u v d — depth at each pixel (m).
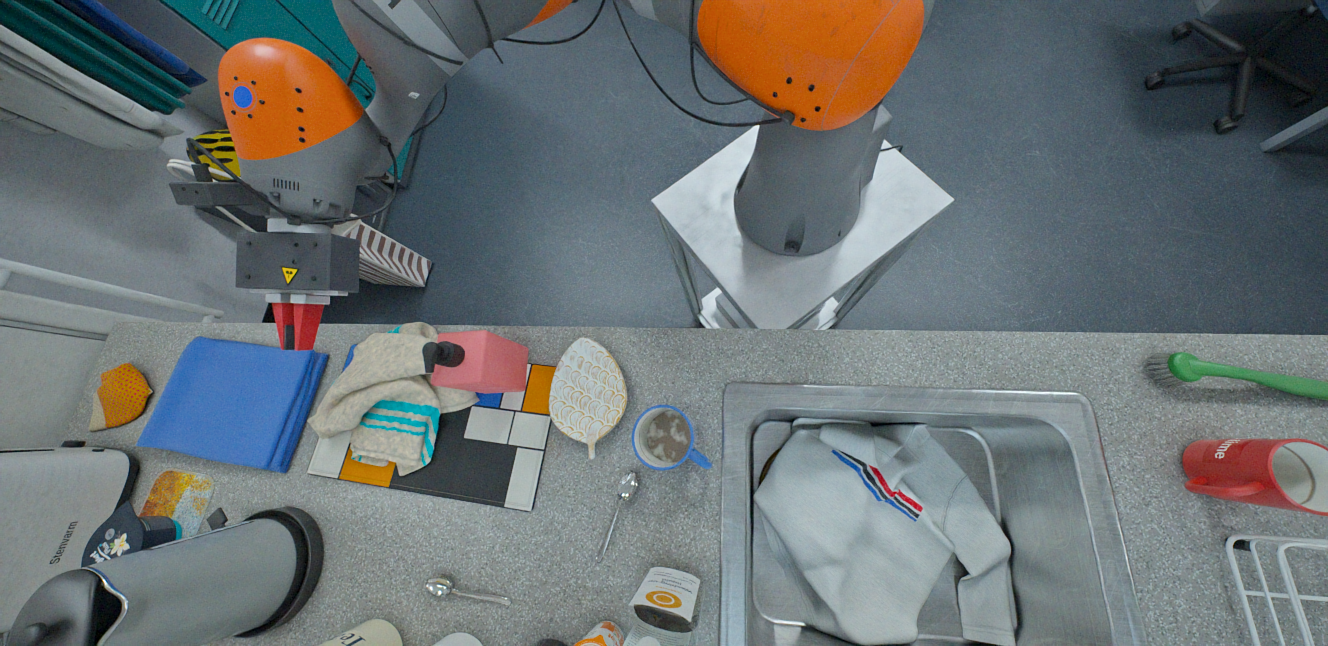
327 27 1.577
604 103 1.994
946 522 0.690
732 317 1.349
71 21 0.963
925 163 1.696
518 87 2.092
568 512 0.611
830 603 0.635
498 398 0.671
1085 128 1.655
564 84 2.060
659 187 1.819
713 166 0.809
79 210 1.263
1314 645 0.454
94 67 1.002
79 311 0.792
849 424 0.730
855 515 0.671
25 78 0.937
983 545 0.668
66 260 1.239
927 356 0.612
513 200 1.895
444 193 1.955
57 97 0.992
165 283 1.455
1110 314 1.444
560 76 2.078
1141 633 0.489
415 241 1.896
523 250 1.812
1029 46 1.796
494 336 0.588
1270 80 1.618
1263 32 1.680
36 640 0.410
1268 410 0.541
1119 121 1.646
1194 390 0.558
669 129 1.903
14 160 1.149
